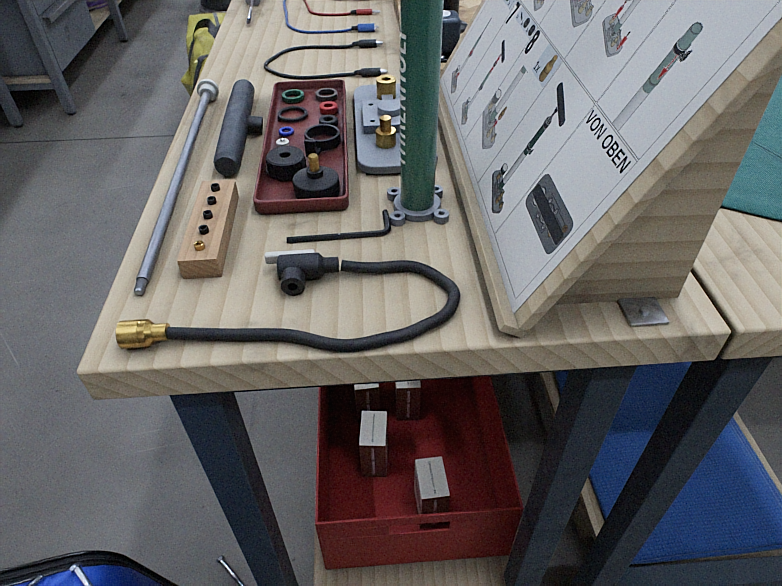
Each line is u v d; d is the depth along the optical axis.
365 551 0.883
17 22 2.336
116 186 2.153
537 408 1.410
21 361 1.536
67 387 1.471
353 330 0.435
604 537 0.814
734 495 1.094
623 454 1.163
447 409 1.139
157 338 0.416
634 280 0.440
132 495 1.255
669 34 0.363
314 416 1.400
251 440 1.353
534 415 1.395
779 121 0.660
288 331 0.422
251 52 0.840
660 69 0.361
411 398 1.072
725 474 1.126
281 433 1.366
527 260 0.432
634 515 0.715
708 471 1.132
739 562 0.946
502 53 0.583
